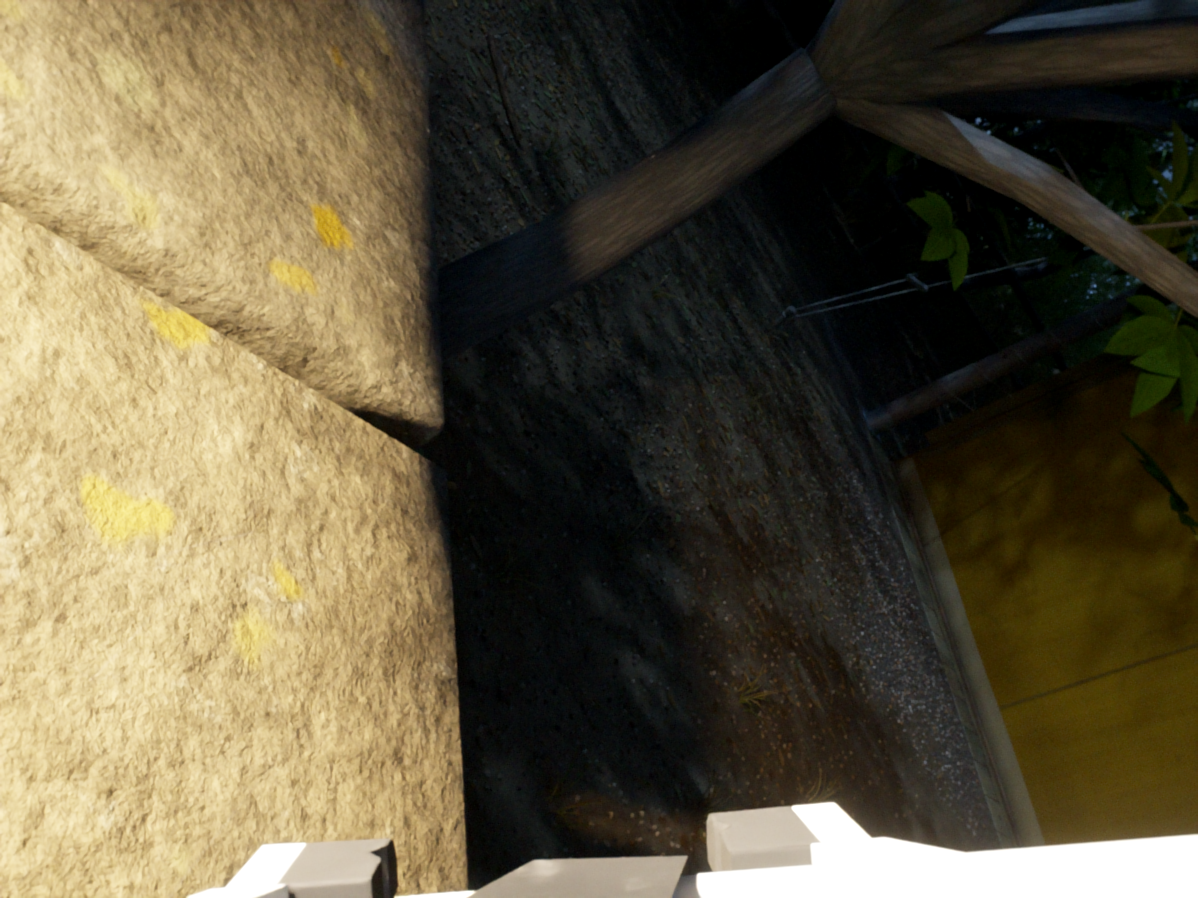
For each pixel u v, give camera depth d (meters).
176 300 0.545
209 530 0.469
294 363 0.594
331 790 0.463
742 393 3.697
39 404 0.423
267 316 0.569
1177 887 0.067
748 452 3.487
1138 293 2.067
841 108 1.541
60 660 0.385
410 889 0.476
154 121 0.554
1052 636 4.466
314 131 0.680
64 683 0.382
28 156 0.474
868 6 1.425
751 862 0.109
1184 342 1.490
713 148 1.580
